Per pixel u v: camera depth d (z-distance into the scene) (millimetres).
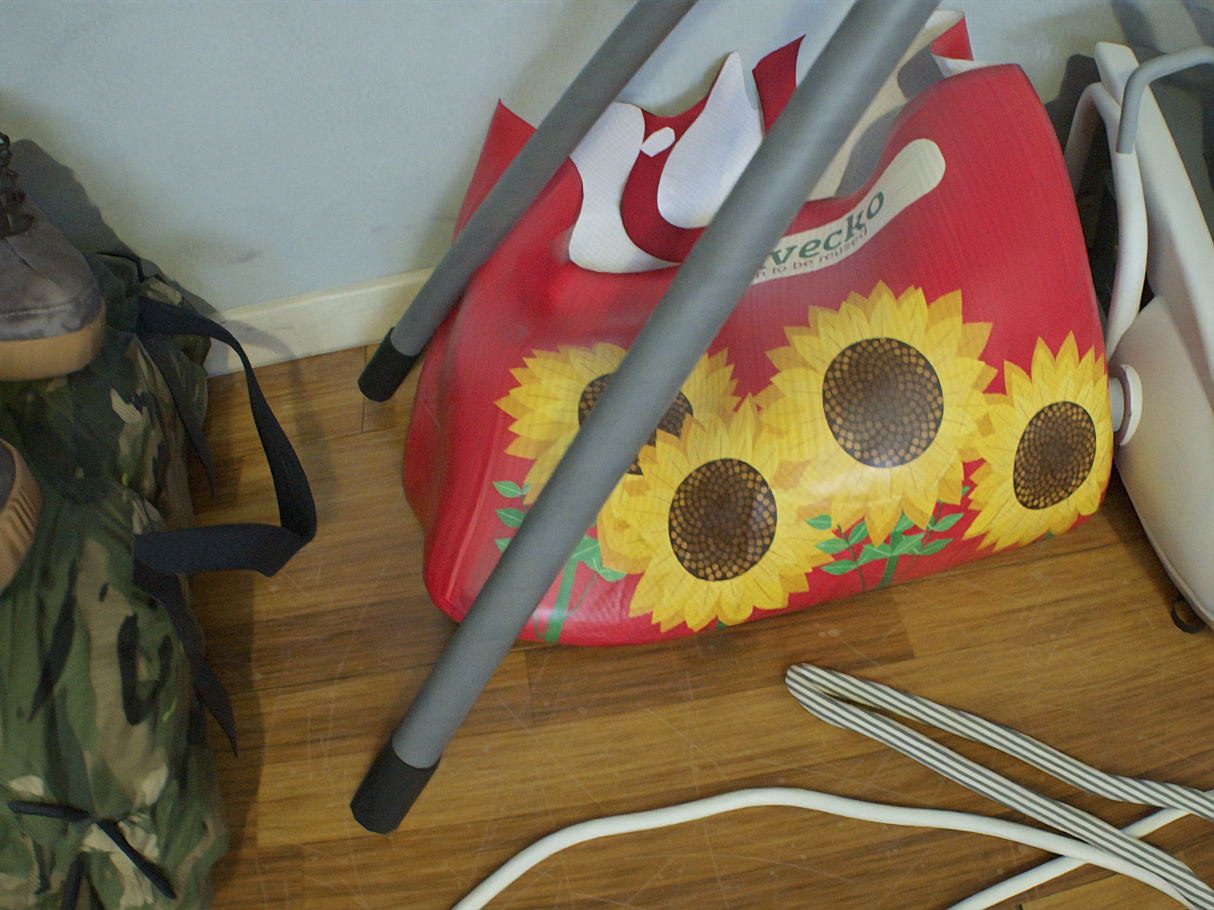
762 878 454
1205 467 463
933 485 490
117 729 353
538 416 525
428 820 486
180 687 401
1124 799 443
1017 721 492
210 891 397
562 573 526
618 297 645
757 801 473
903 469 485
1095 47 570
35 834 326
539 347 549
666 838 471
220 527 414
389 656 551
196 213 630
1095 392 508
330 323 705
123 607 377
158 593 391
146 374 512
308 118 594
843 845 460
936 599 545
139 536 380
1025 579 548
